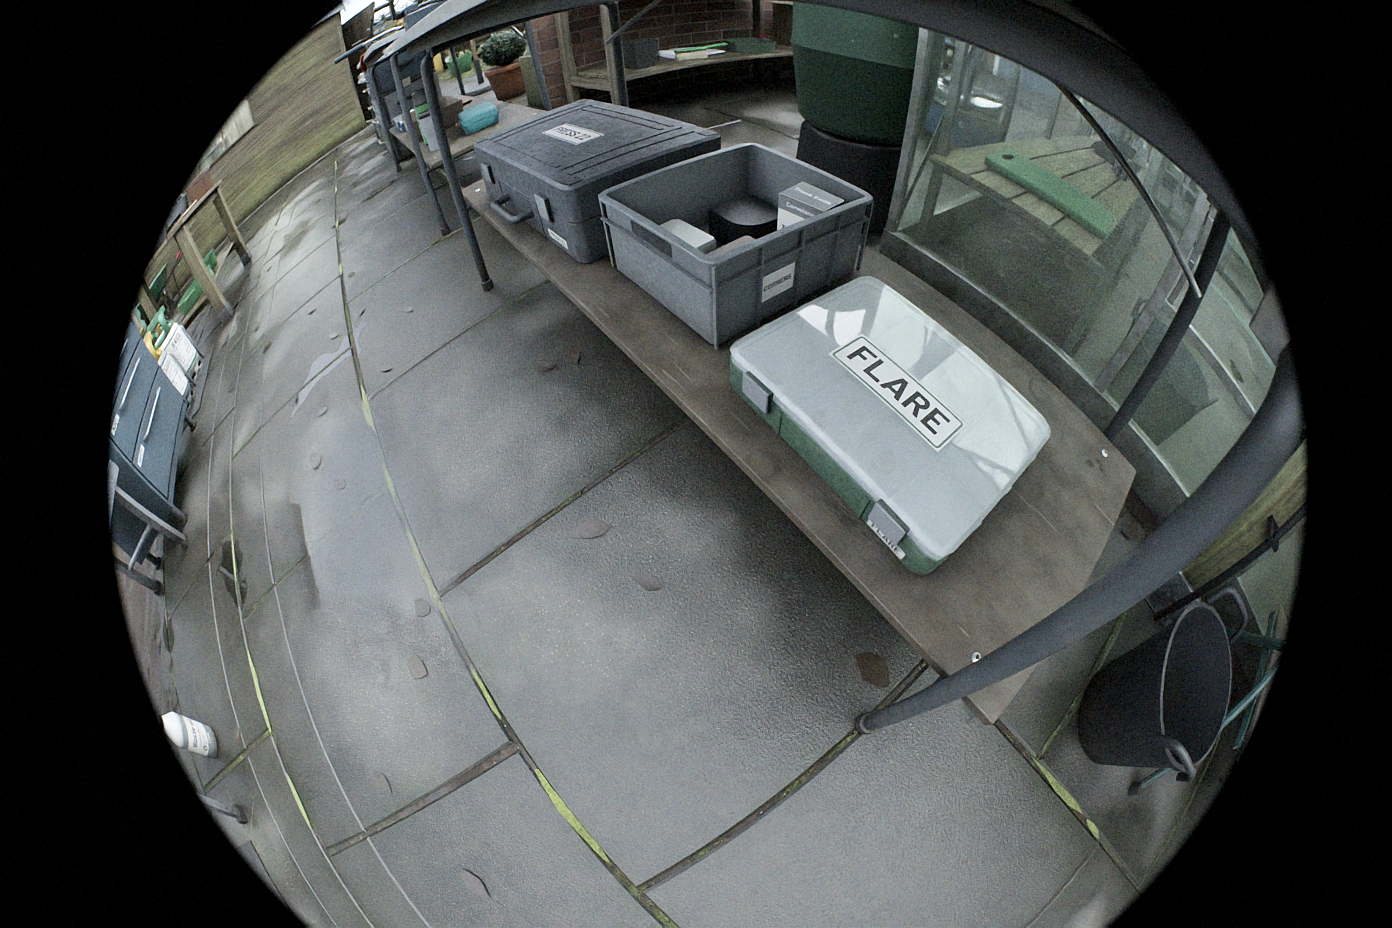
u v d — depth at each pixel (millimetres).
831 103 923
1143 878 333
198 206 971
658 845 565
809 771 621
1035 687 640
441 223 1345
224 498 892
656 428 922
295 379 1096
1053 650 225
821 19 710
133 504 519
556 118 796
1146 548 147
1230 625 570
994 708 381
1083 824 483
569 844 563
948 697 364
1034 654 241
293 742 591
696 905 510
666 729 659
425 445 930
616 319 649
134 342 560
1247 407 421
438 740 637
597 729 659
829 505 500
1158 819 414
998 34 72
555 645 725
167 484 758
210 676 621
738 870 541
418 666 698
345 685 671
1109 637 663
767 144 1601
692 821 585
